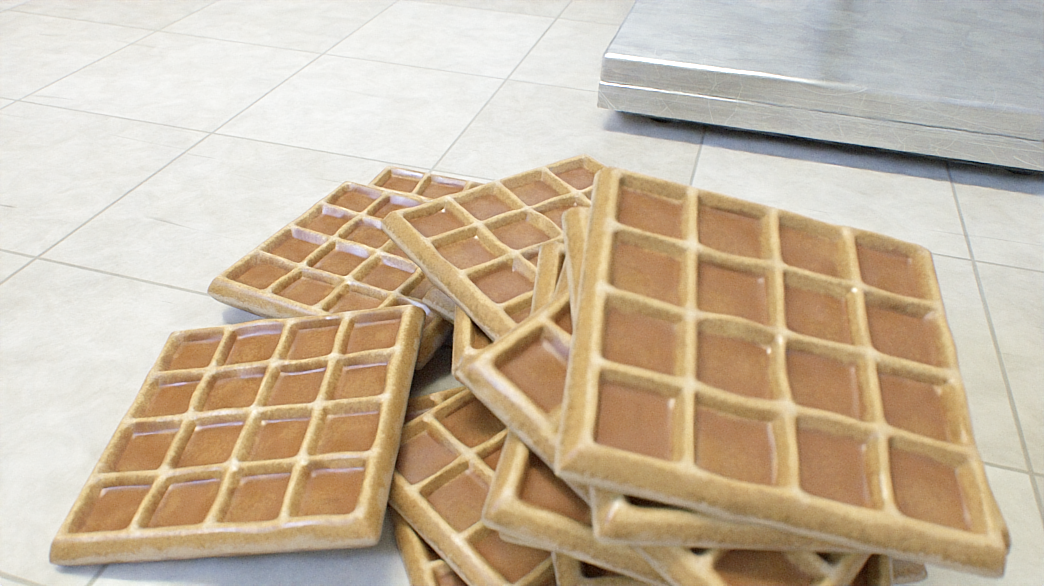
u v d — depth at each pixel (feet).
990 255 2.125
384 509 1.254
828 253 1.240
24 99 2.757
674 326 1.087
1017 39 2.710
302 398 1.467
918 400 1.087
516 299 1.416
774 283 1.148
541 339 1.156
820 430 1.021
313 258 1.853
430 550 1.312
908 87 2.348
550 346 1.150
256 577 1.306
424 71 3.048
